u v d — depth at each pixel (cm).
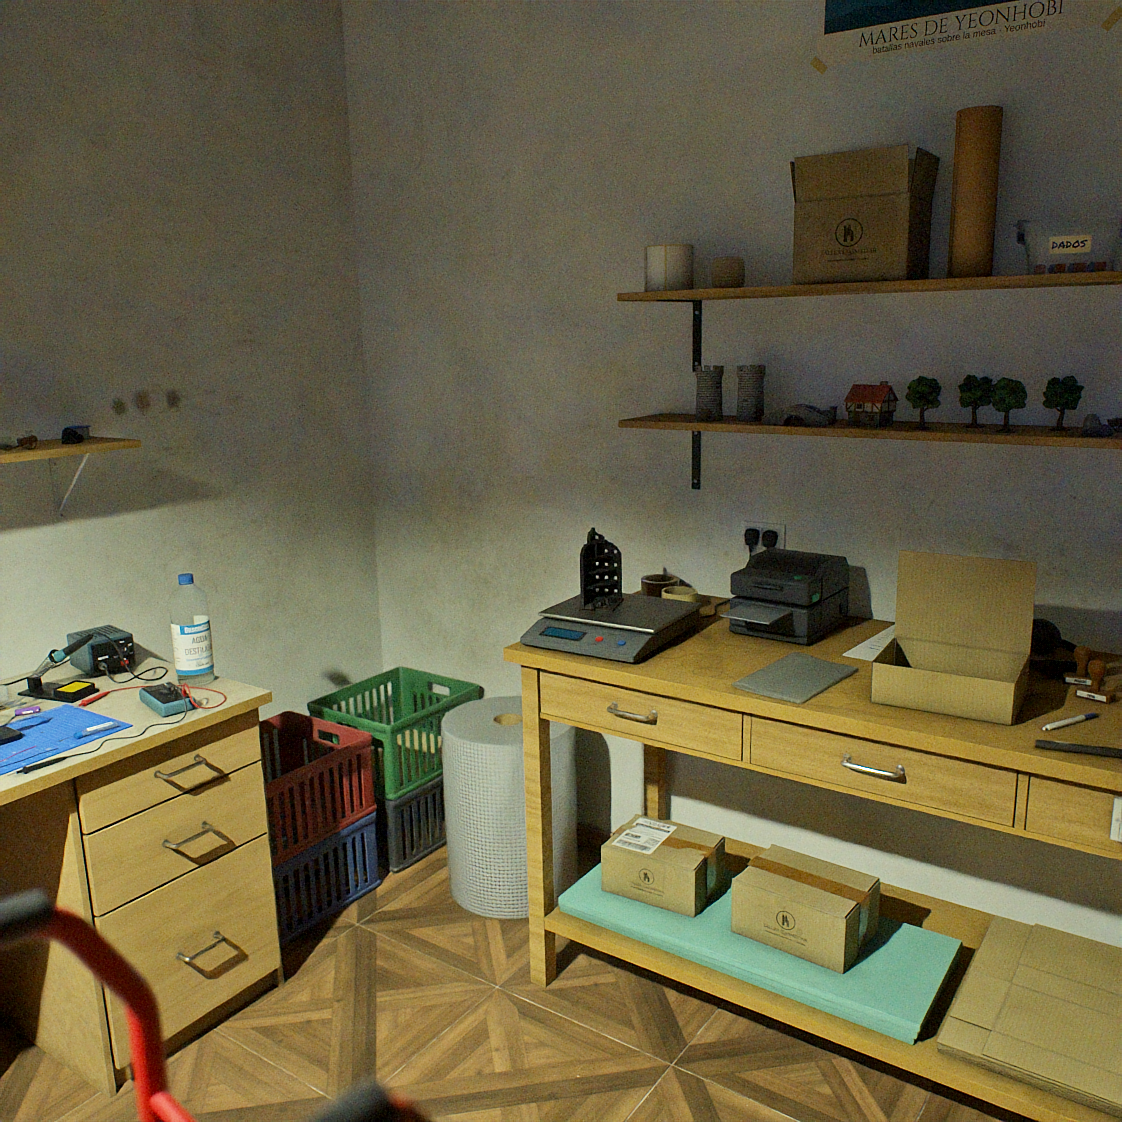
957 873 242.5
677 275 236.3
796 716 187.0
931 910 237.5
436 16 281.6
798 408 224.0
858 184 204.7
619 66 252.6
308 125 295.5
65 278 242.1
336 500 320.6
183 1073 217.2
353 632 333.0
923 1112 201.8
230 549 289.6
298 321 300.5
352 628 332.5
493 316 290.3
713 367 241.6
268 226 288.0
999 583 188.5
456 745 266.8
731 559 261.3
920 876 248.1
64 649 224.8
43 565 245.5
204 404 277.4
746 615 218.4
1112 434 191.3
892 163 199.9
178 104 261.1
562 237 271.9
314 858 267.3
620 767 295.4
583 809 306.7
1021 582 186.4
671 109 246.9
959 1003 200.3
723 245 246.0
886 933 220.9
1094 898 225.3
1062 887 228.9
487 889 271.0
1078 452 209.9
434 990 242.8
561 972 248.6
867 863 255.7
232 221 278.2
